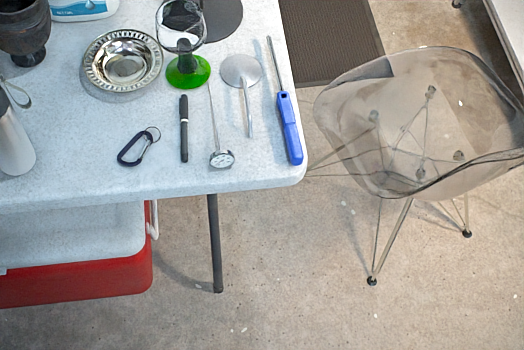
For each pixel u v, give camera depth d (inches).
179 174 44.47
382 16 91.25
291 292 70.90
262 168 44.88
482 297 71.21
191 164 44.88
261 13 51.96
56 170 44.36
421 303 70.68
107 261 59.96
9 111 39.22
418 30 90.14
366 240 74.20
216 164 44.29
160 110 47.05
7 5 47.25
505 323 69.83
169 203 75.85
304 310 69.94
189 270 71.83
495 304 70.85
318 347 68.01
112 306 69.58
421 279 72.05
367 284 71.59
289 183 45.70
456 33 90.06
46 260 57.96
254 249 73.28
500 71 86.94
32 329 68.13
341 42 88.44
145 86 48.07
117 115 46.73
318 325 69.17
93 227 58.78
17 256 57.29
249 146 45.73
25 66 48.30
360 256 73.21
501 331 69.38
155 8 51.91
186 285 70.97
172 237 73.74
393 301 70.71
